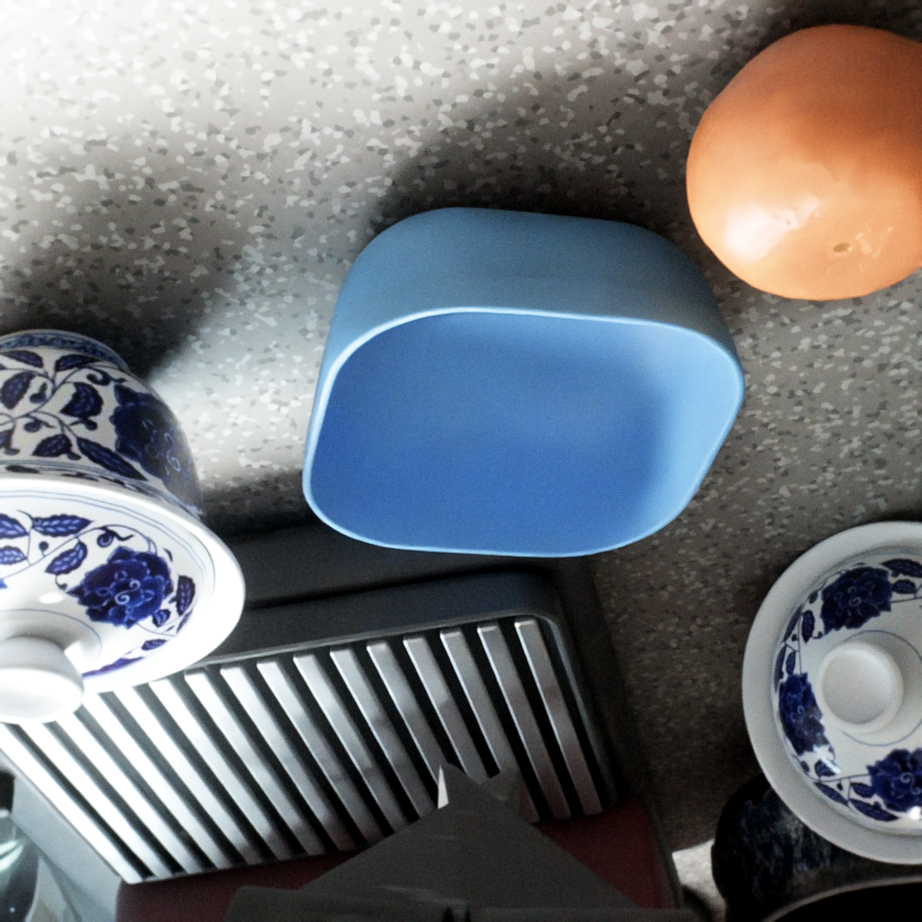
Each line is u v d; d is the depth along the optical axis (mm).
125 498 413
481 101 413
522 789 595
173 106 408
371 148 423
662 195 442
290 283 459
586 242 421
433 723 586
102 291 457
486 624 511
